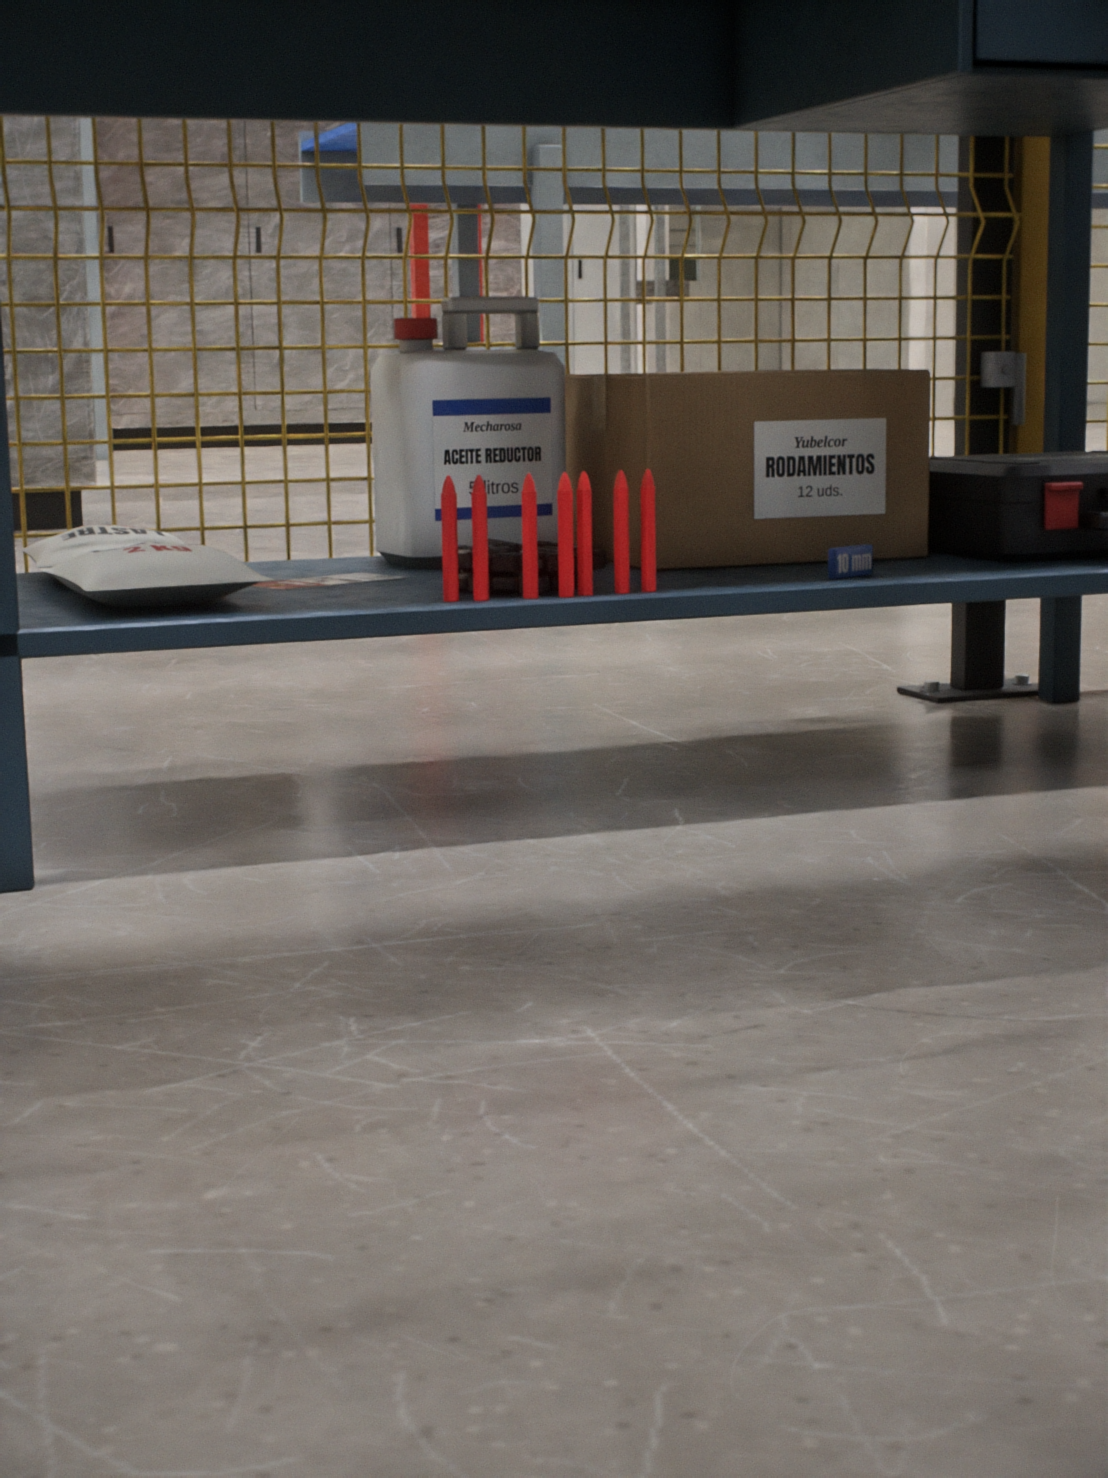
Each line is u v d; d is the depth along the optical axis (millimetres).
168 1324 1018
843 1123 1269
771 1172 1195
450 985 1565
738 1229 1117
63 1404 941
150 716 2797
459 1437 906
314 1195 1173
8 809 1853
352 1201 1164
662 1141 1245
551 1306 1030
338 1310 1030
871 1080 1344
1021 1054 1389
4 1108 1320
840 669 3112
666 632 3568
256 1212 1151
